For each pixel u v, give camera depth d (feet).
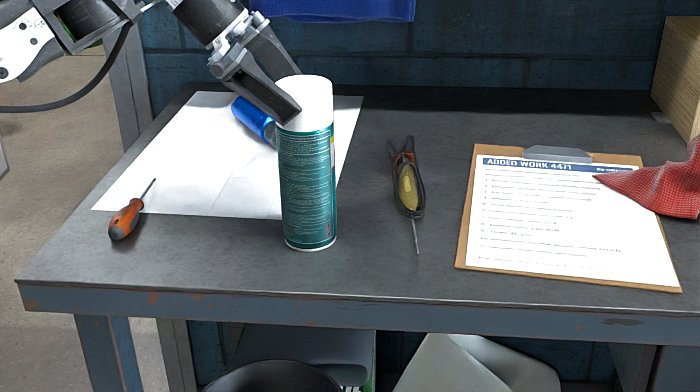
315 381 3.733
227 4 2.195
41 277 2.459
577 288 2.347
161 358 6.318
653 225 2.661
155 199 2.937
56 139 10.619
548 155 3.148
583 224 2.676
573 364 4.978
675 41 3.512
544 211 2.767
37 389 6.005
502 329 2.344
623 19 3.796
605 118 3.609
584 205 2.803
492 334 2.358
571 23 3.835
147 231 2.716
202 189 3.008
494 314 2.317
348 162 3.214
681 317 2.247
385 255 2.541
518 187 2.945
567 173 3.048
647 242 2.559
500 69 3.999
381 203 2.875
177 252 2.583
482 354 4.675
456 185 3.000
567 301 2.287
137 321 6.784
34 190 9.190
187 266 2.502
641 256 2.481
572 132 3.462
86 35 2.089
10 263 7.702
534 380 4.842
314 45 4.043
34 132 10.869
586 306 2.264
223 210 2.846
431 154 3.272
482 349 4.681
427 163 3.190
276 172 3.136
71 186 9.270
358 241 2.626
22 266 7.647
